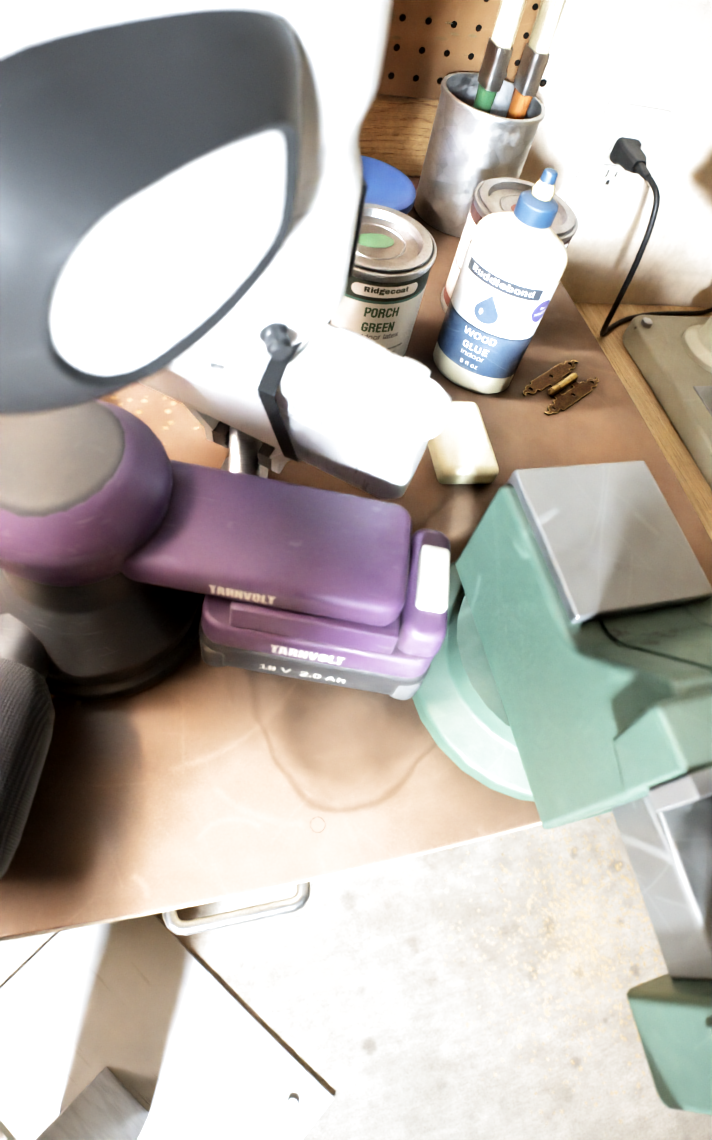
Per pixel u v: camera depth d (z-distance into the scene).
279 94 0.128
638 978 1.115
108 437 0.262
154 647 0.327
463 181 0.572
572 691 0.271
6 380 0.129
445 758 0.355
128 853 0.307
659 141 0.706
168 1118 0.904
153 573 0.273
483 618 0.348
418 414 0.286
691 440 0.772
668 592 0.287
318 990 1.039
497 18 0.491
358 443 0.308
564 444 0.495
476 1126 0.964
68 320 0.125
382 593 0.279
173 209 0.123
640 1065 1.039
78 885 0.296
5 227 0.103
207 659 0.328
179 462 0.298
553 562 0.286
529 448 0.486
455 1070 1.004
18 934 0.281
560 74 0.620
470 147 0.545
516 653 0.316
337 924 1.097
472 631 0.359
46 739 0.291
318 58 0.145
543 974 1.099
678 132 0.699
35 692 0.286
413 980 1.067
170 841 0.313
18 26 0.095
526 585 0.299
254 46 0.121
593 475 0.316
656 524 0.306
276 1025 1.003
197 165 0.120
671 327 0.855
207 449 0.438
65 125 0.100
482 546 0.339
